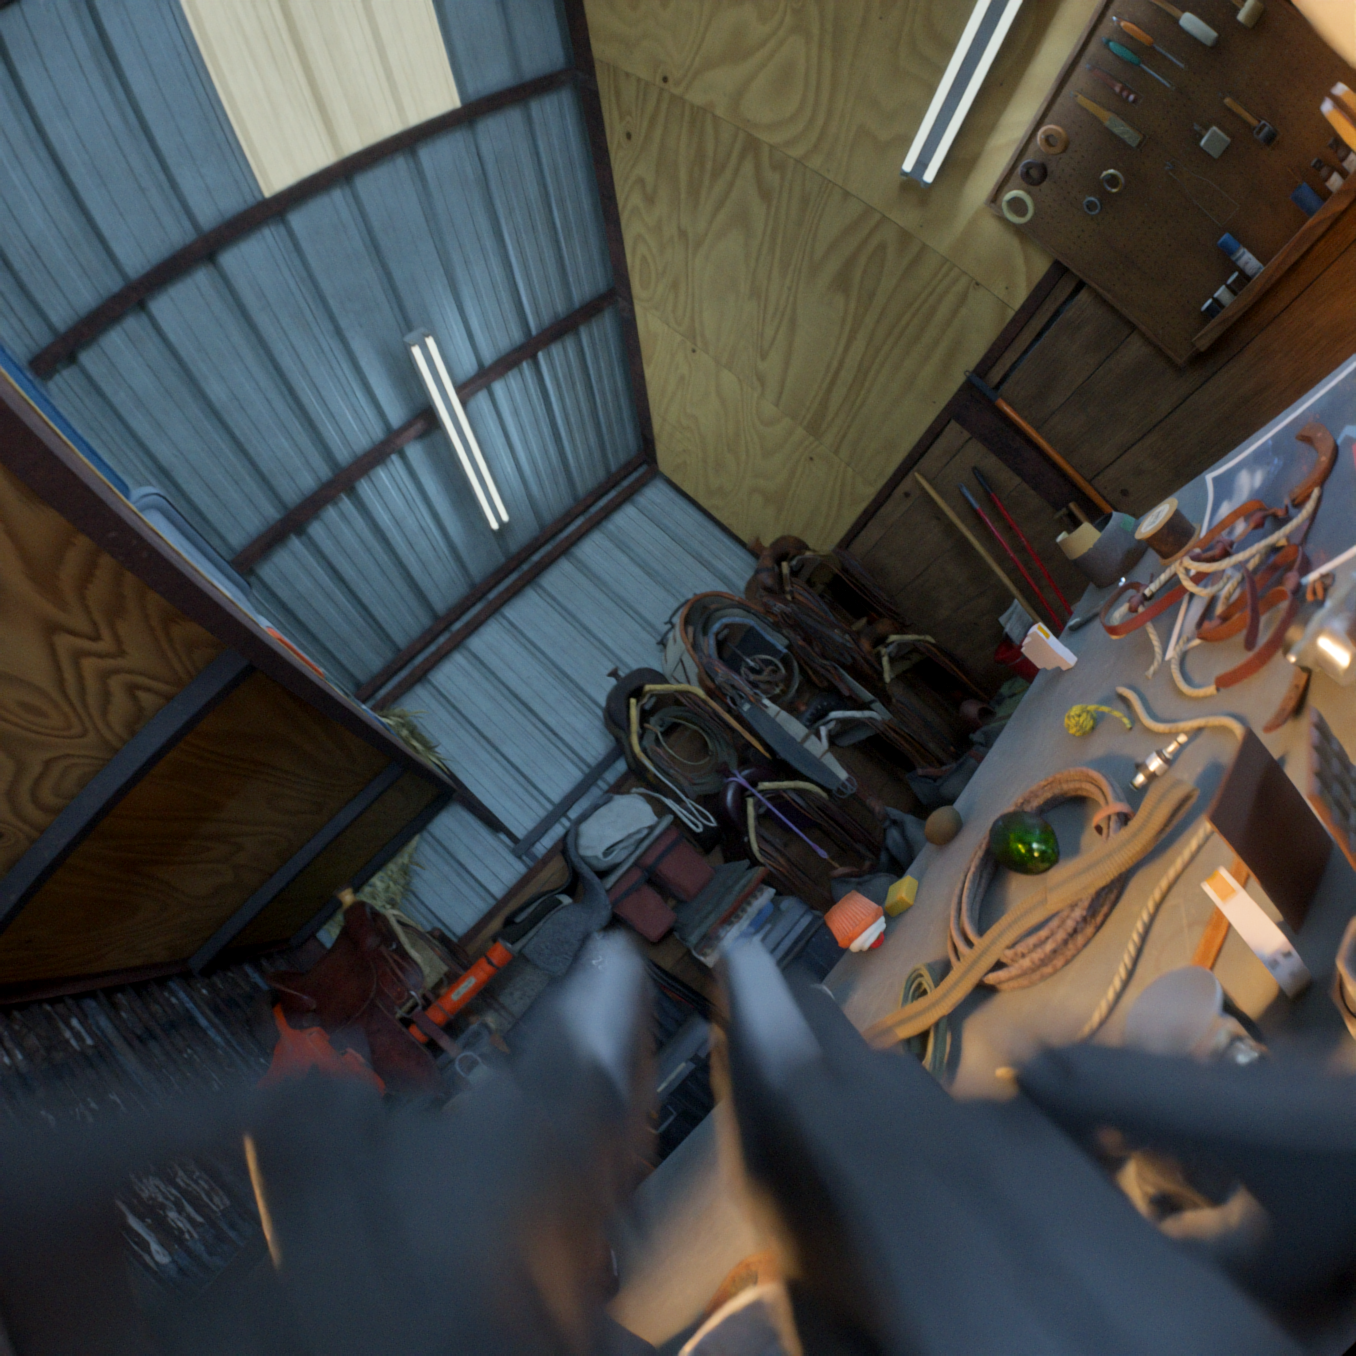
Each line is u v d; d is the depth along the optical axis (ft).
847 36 5.164
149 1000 6.038
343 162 6.380
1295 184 3.195
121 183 4.804
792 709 13.133
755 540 11.584
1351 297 3.488
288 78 5.354
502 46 6.827
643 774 10.782
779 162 7.018
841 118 6.032
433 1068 6.501
